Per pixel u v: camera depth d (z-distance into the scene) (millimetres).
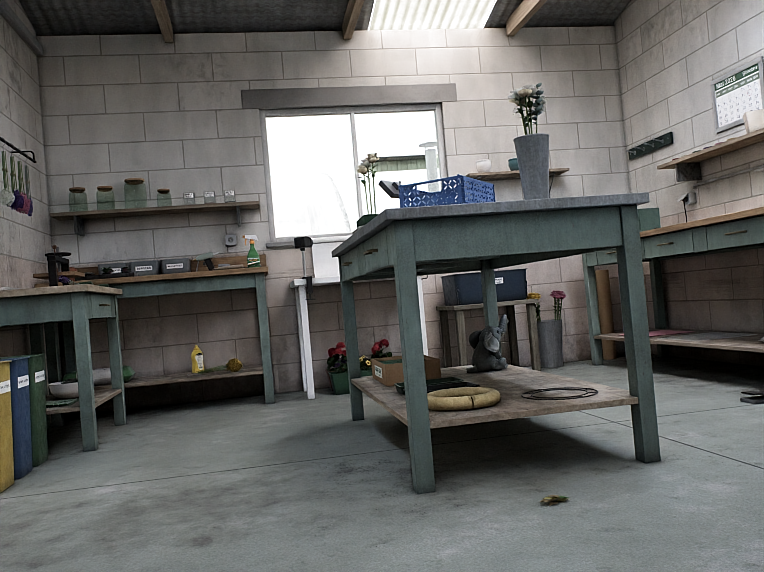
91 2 4703
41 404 3261
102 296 3910
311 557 1730
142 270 4785
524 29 5552
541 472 2332
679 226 3953
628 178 5664
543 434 2923
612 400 2329
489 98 5482
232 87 5139
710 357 4823
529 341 4990
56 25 4900
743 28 4254
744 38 4253
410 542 1775
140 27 5038
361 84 5308
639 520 1791
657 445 2346
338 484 2403
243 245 5114
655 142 5224
